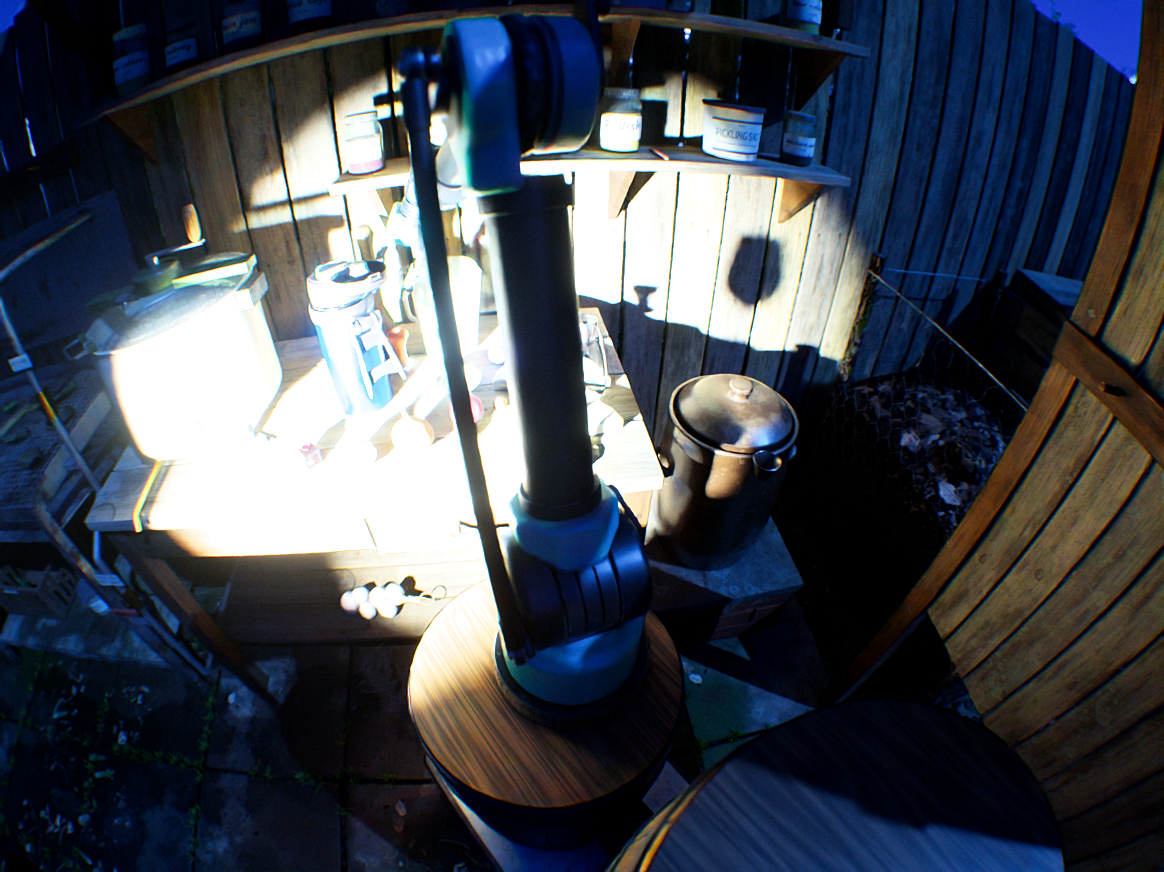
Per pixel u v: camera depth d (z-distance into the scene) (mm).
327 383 1045
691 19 717
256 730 1179
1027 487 627
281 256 1090
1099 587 470
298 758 1137
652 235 1209
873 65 932
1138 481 411
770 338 1451
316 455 842
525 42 272
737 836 268
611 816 601
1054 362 544
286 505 784
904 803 265
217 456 871
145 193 892
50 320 997
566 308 386
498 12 681
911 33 863
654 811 953
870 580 1363
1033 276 1263
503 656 621
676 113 1013
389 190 1018
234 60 632
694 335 1413
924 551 1117
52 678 1135
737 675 1362
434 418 951
